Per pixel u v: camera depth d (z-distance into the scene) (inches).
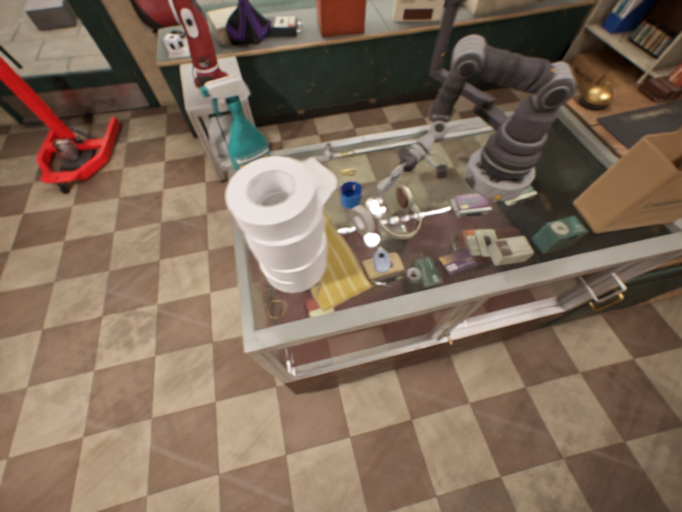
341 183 83.28
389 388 57.80
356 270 27.56
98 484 50.98
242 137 28.22
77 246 74.00
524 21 87.29
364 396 57.15
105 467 52.07
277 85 85.62
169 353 61.24
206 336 62.90
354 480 50.82
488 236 49.32
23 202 80.89
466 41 22.39
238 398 57.10
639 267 34.33
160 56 75.38
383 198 80.58
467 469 51.48
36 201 81.05
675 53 74.82
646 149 24.36
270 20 79.41
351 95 93.68
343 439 53.73
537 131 25.91
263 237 19.39
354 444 53.34
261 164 20.40
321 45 79.05
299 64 82.20
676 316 64.43
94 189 83.09
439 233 52.57
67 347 62.04
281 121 95.29
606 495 49.94
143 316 65.10
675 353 60.76
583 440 53.54
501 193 30.50
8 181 84.55
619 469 51.60
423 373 59.07
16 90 72.72
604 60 93.38
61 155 83.15
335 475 51.17
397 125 95.19
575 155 39.99
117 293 67.81
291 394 57.40
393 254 38.56
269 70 81.68
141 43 85.75
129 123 96.79
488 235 49.44
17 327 64.23
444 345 46.05
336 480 50.83
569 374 58.80
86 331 63.61
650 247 29.08
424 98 100.44
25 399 57.47
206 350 61.49
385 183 28.58
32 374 59.60
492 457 52.30
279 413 55.83
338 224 76.53
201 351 61.40
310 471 51.47
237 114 26.52
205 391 57.72
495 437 53.73
